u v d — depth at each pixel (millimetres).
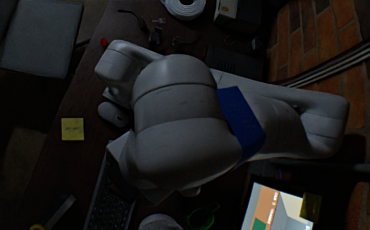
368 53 320
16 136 1157
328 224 181
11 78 1371
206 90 144
